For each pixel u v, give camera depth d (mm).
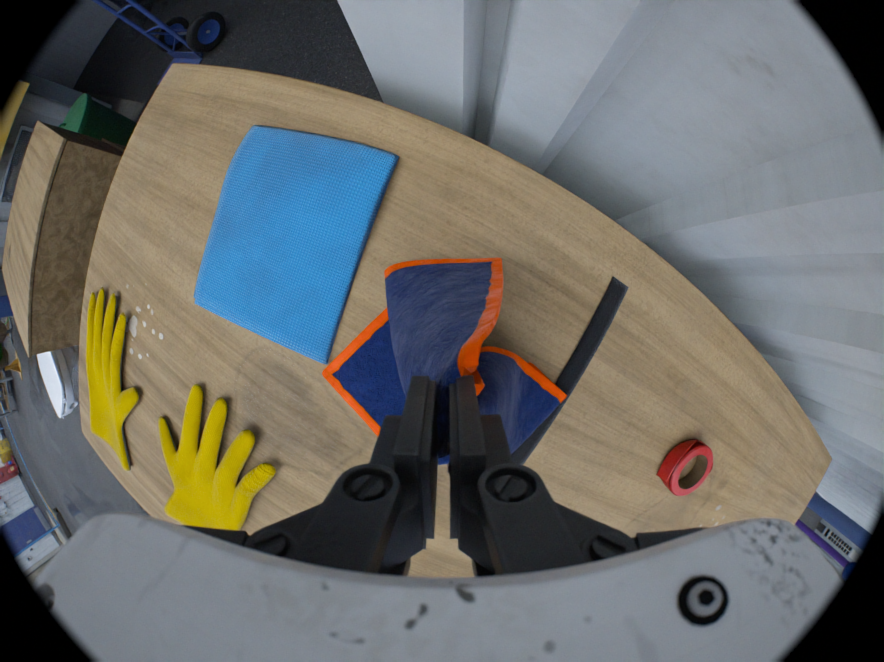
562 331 226
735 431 223
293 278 230
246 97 219
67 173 310
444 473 244
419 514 56
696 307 215
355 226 218
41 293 343
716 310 213
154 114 225
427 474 61
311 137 215
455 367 93
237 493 246
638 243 214
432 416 74
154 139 228
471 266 200
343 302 231
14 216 291
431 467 65
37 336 350
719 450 226
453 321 137
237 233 228
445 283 183
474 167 217
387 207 224
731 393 220
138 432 271
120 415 254
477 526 52
